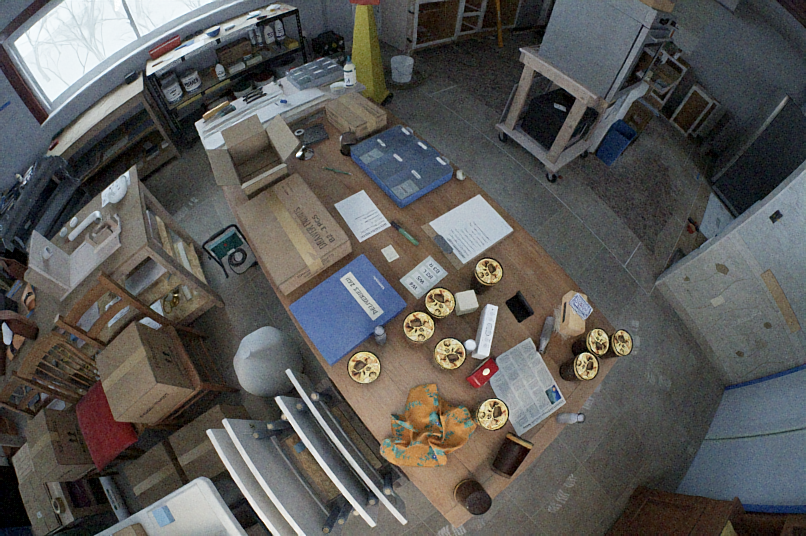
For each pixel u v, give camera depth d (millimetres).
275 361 1343
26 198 896
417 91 2825
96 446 815
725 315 1450
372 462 1326
